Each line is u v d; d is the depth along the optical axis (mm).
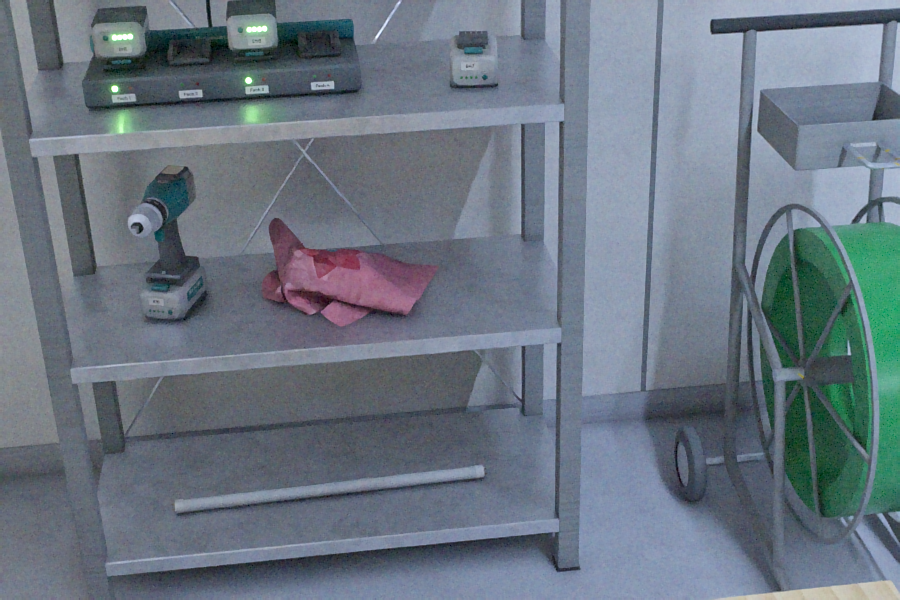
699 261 2822
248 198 2629
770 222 2458
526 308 2343
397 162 2635
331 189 2643
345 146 2606
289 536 2431
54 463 2838
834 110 2419
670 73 2625
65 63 2357
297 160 2606
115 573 2386
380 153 2622
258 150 2587
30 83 2472
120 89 2111
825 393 2558
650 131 2675
